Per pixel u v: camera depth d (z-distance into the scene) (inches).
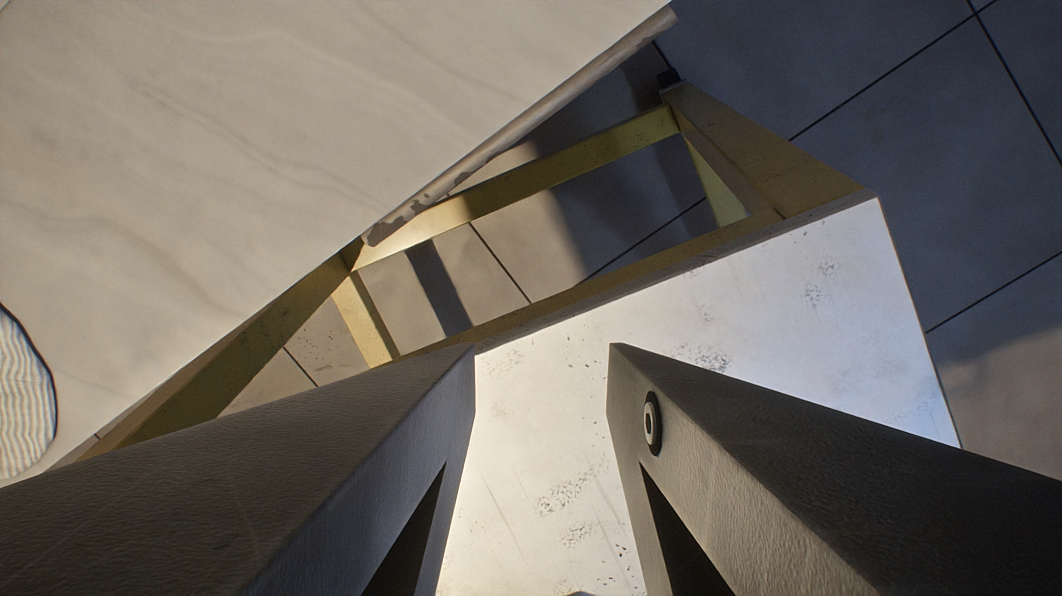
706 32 43.14
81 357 11.37
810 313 14.96
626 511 16.38
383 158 10.31
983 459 2.24
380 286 48.32
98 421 11.65
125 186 10.62
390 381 3.19
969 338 47.18
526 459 16.17
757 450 2.37
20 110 10.40
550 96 13.98
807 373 15.30
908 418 15.45
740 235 15.55
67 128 10.44
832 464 2.23
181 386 24.35
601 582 16.90
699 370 3.40
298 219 10.61
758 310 15.00
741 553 2.27
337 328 49.26
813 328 15.04
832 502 1.97
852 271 14.69
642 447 3.43
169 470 2.13
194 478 2.08
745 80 43.74
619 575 16.82
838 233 14.50
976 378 47.86
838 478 2.13
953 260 45.92
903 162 44.52
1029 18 42.07
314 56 10.00
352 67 10.01
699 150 30.04
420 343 49.24
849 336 15.05
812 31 42.84
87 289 11.07
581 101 44.55
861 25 42.62
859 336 15.04
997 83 43.07
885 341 15.04
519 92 9.98
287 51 10.00
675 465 2.92
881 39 42.76
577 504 16.40
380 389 3.06
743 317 15.06
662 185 45.62
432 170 10.32
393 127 10.19
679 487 2.88
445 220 38.57
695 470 2.68
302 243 10.70
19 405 11.51
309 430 2.52
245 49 10.02
